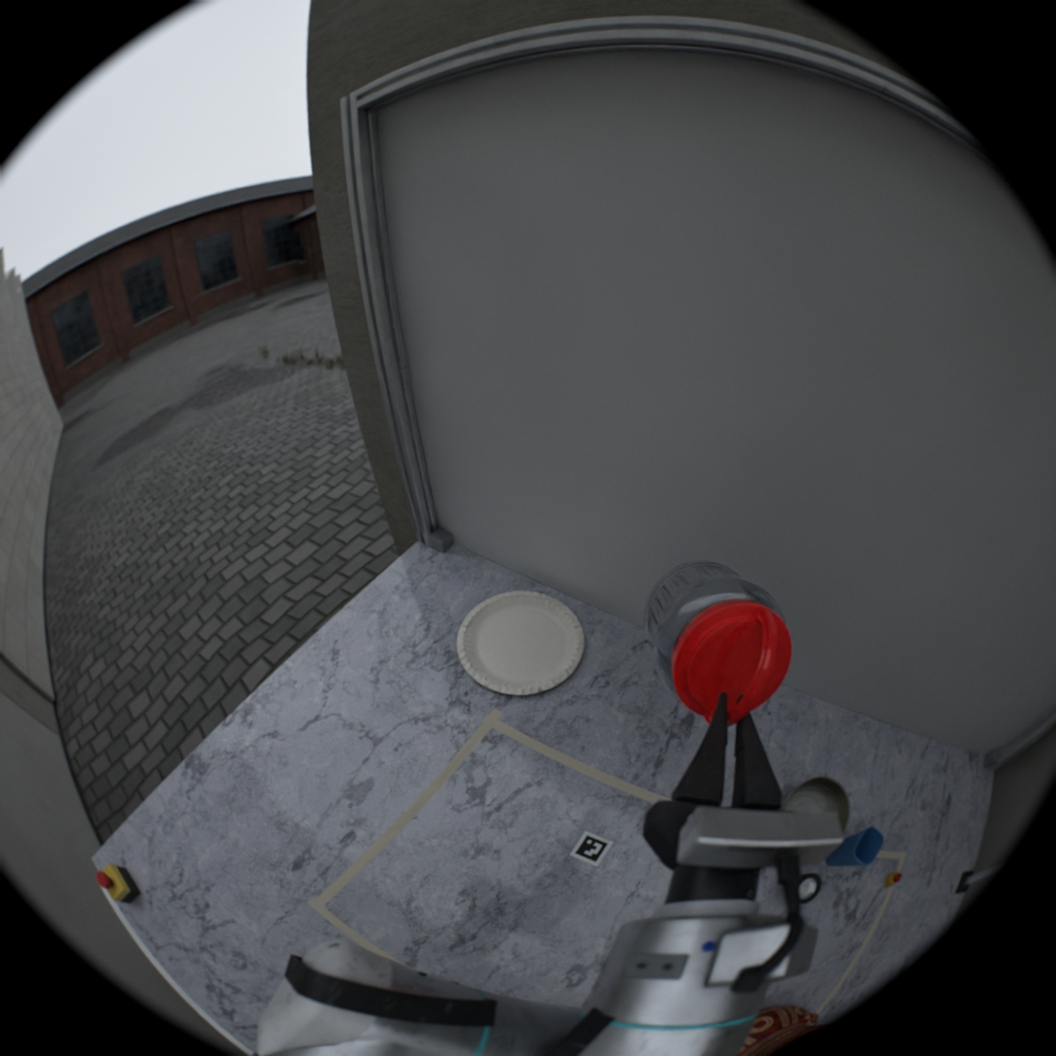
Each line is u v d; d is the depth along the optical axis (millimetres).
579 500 637
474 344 562
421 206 442
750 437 411
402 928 331
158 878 283
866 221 174
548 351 504
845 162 142
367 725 609
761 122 166
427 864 424
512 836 460
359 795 509
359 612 797
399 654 720
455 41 238
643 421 488
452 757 567
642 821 457
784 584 488
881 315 226
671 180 273
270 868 380
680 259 332
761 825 121
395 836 458
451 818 486
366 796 509
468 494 793
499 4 159
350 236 602
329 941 111
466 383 620
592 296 420
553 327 476
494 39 181
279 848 414
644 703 616
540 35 166
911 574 335
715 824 128
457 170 379
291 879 372
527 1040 55
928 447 255
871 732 457
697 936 86
